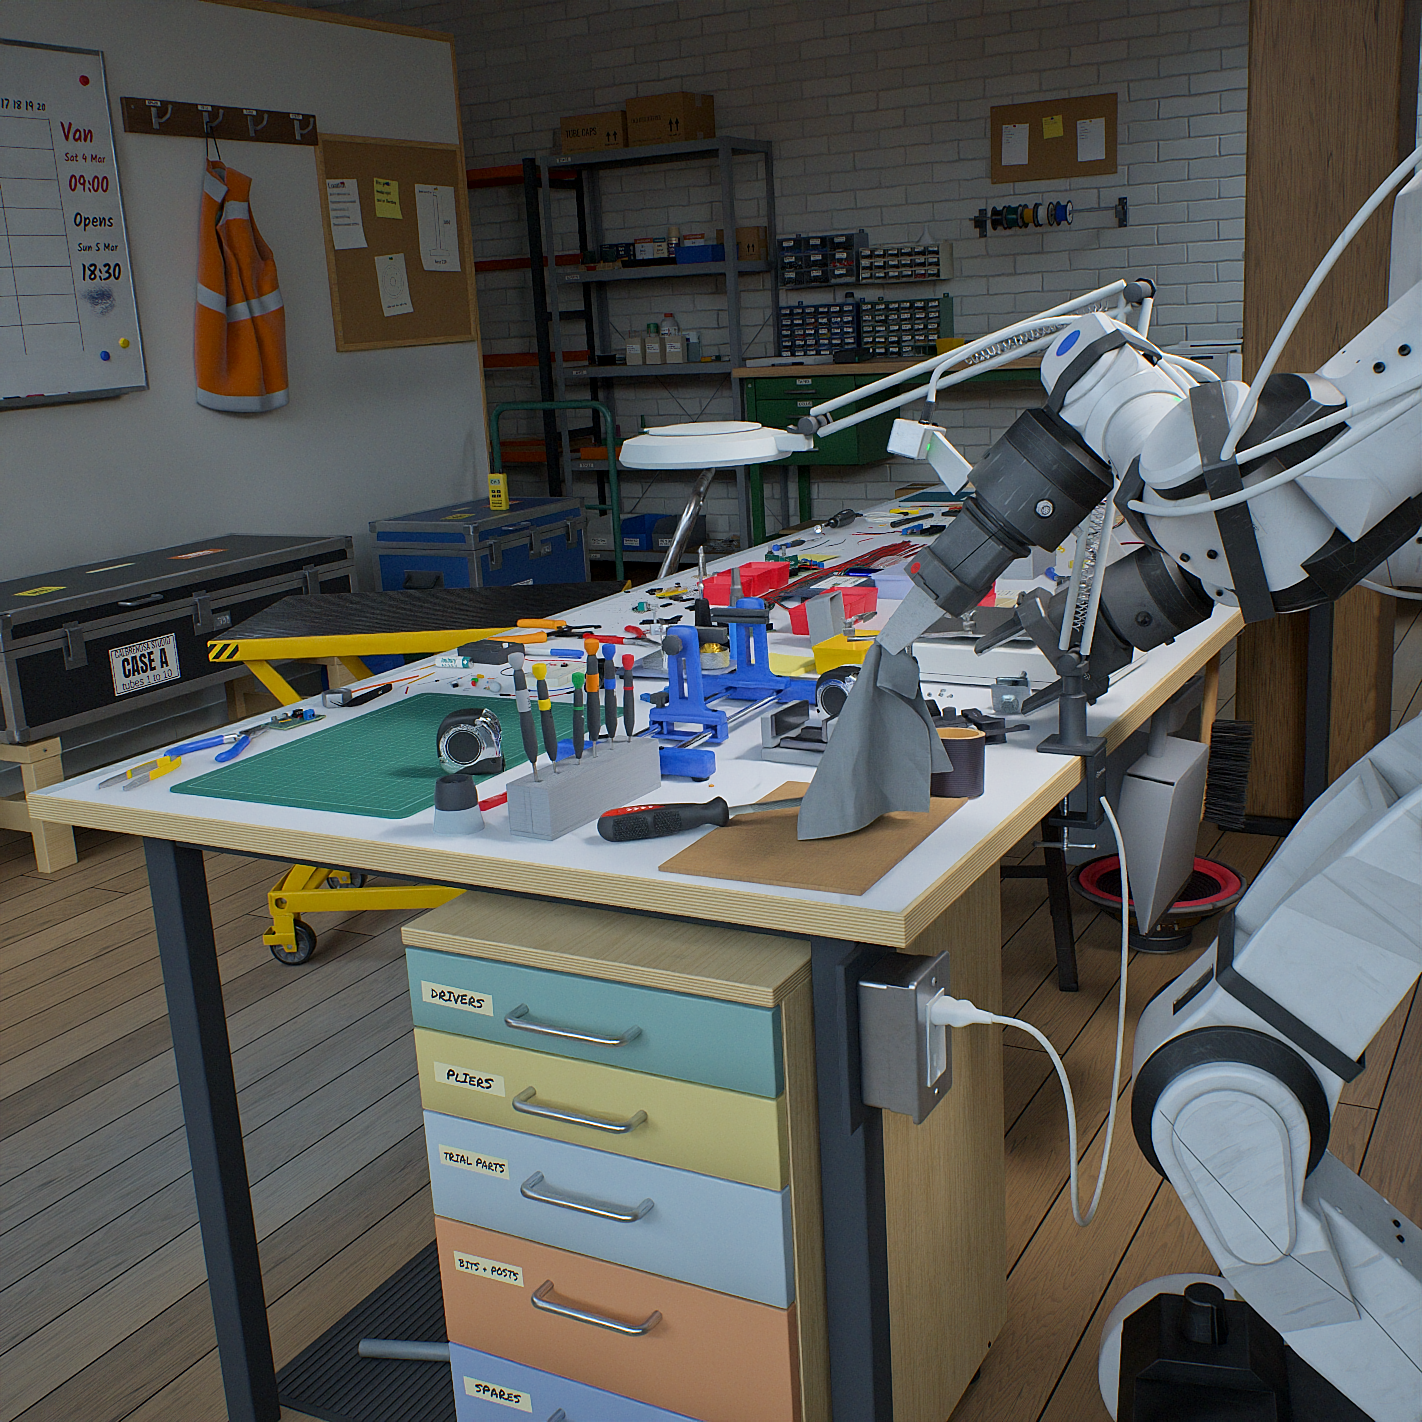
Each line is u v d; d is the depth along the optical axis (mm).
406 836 1387
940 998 1247
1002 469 1209
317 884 3224
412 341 5497
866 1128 1298
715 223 7101
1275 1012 1213
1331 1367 1274
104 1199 2305
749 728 1668
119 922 3386
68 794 1574
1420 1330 1248
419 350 5560
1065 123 6291
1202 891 2953
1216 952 1288
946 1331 1651
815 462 6574
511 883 1314
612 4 7088
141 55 4460
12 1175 2386
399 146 5384
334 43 5105
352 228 5214
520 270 7633
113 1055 2763
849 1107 1246
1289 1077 1204
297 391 5066
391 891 3048
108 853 3840
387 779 1550
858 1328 1341
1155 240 6240
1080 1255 2037
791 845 1294
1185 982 1307
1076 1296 1955
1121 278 6334
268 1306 2031
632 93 7143
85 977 3106
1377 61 3072
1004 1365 1839
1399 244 1154
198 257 4684
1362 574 944
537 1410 1480
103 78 4338
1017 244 6496
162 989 3028
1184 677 1846
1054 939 2781
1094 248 6356
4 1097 2633
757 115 6890
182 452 4681
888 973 1245
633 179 7240
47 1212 2279
